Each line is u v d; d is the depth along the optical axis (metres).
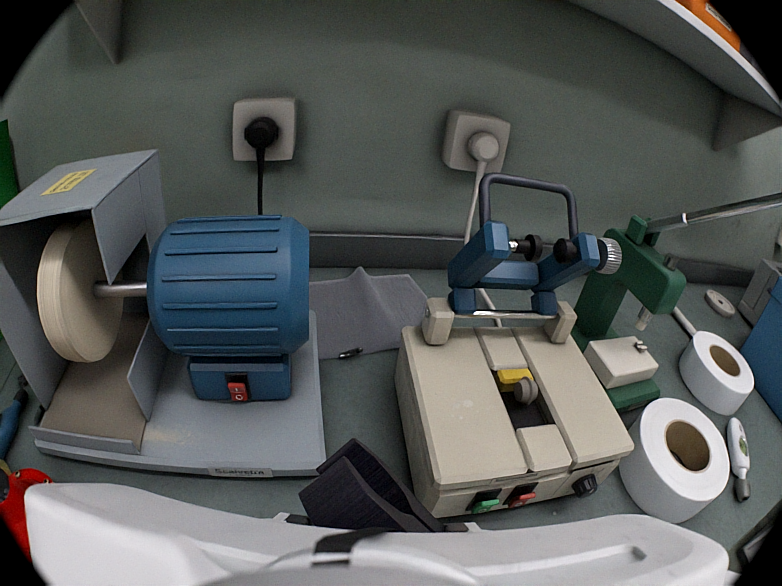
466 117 0.494
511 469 0.278
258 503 0.313
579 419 0.323
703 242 0.763
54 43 0.315
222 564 0.074
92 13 0.263
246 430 0.343
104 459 0.285
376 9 0.420
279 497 0.322
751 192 0.686
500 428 0.310
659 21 0.322
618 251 0.319
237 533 0.094
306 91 0.481
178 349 0.310
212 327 0.294
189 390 0.368
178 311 0.282
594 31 0.454
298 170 0.551
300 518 0.152
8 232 0.231
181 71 0.421
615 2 0.332
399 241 0.634
